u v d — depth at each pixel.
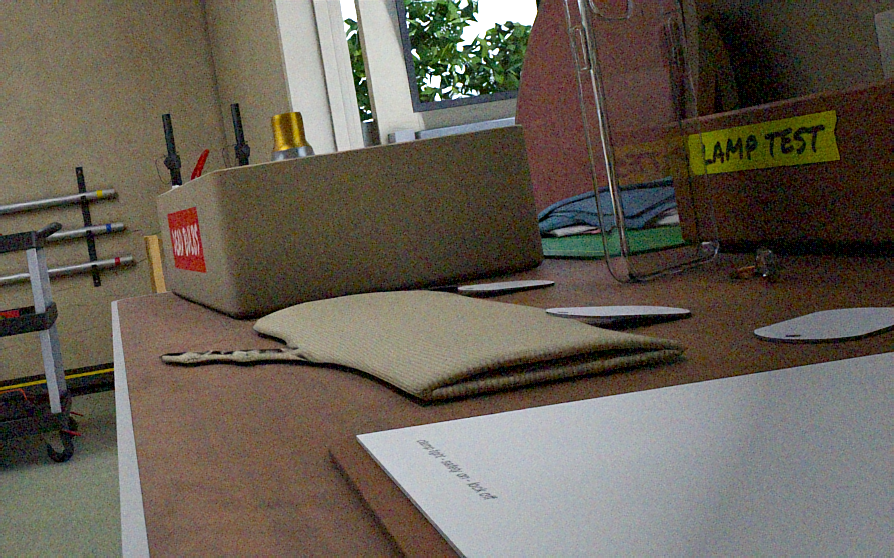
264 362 0.353
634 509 0.138
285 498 0.183
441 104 3.266
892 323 0.247
